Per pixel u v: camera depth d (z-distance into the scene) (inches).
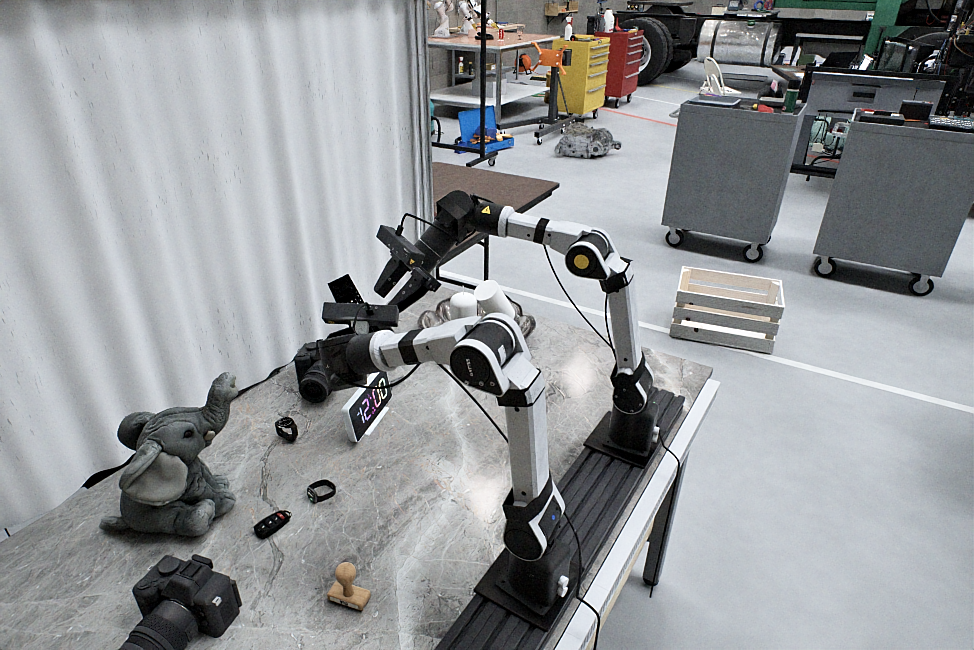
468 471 48.67
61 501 45.29
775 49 364.42
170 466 40.25
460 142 256.04
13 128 37.00
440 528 43.69
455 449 50.88
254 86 50.21
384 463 49.35
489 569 38.56
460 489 46.98
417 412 55.06
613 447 48.40
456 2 380.18
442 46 295.76
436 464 49.32
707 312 122.88
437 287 44.61
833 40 368.61
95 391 45.52
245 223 52.97
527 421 30.99
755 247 159.18
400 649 35.90
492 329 30.90
